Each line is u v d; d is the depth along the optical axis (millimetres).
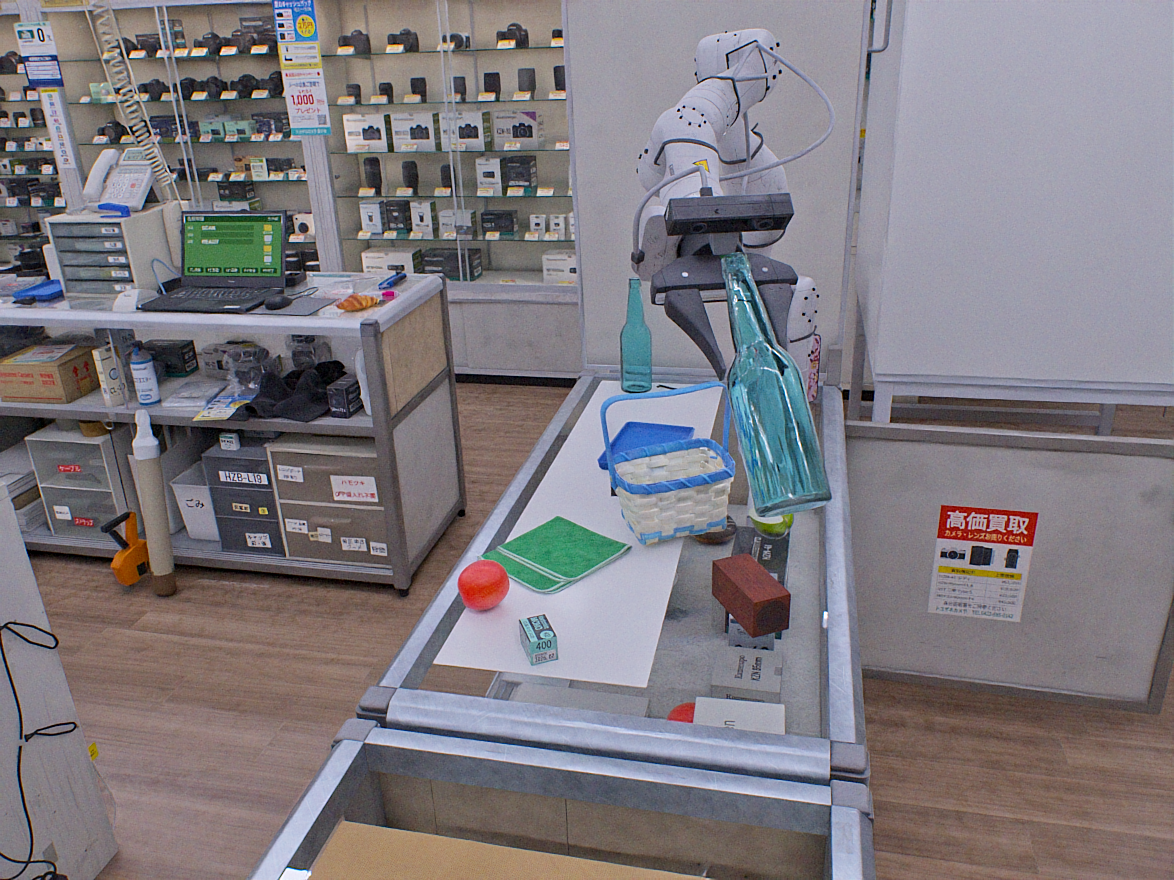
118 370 2977
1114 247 2413
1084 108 2305
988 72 2319
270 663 2761
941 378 2646
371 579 3059
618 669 1186
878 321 2621
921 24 2309
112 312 2902
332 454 2939
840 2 1769
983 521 2205
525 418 4451
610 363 2221
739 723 1314
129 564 3124
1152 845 2041
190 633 2918
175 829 2187
